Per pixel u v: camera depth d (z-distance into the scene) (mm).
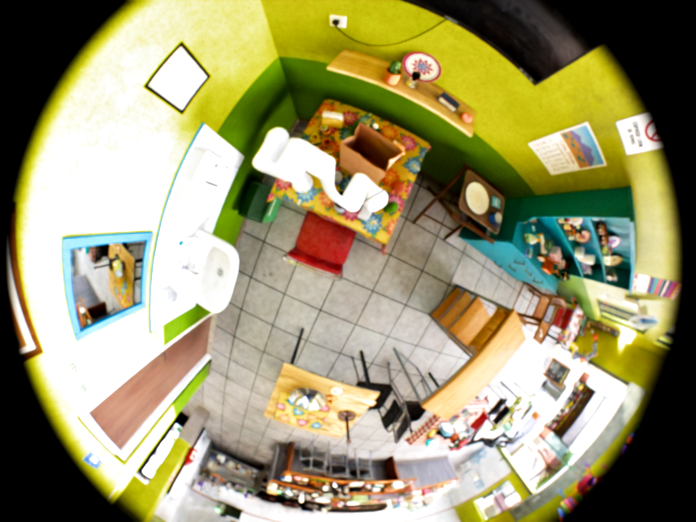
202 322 1788
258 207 1518
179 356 1345
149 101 271
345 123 1153
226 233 1597
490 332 1217
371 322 2110
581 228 696
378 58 657
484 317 1674
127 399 453
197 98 517
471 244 1929
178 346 1316
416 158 1202
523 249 1187
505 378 2430
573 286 1498
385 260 2037
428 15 250
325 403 1271
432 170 1740
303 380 1358
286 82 1109
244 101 869
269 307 2042
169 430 1530
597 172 278
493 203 1196
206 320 1885
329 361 2149
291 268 2004
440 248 2050
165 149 531
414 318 2131
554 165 576
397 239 2017
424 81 668
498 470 1717
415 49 497
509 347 1179
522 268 1504
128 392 489
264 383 2163
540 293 1649
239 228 1826
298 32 527
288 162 568
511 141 732
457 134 1027
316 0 273
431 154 1472
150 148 434
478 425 1637
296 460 2095
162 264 840
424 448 2568
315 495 1419
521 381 2525
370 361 2172
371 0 248
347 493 1467
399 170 1208
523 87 332
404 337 2154
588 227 605
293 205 1931
